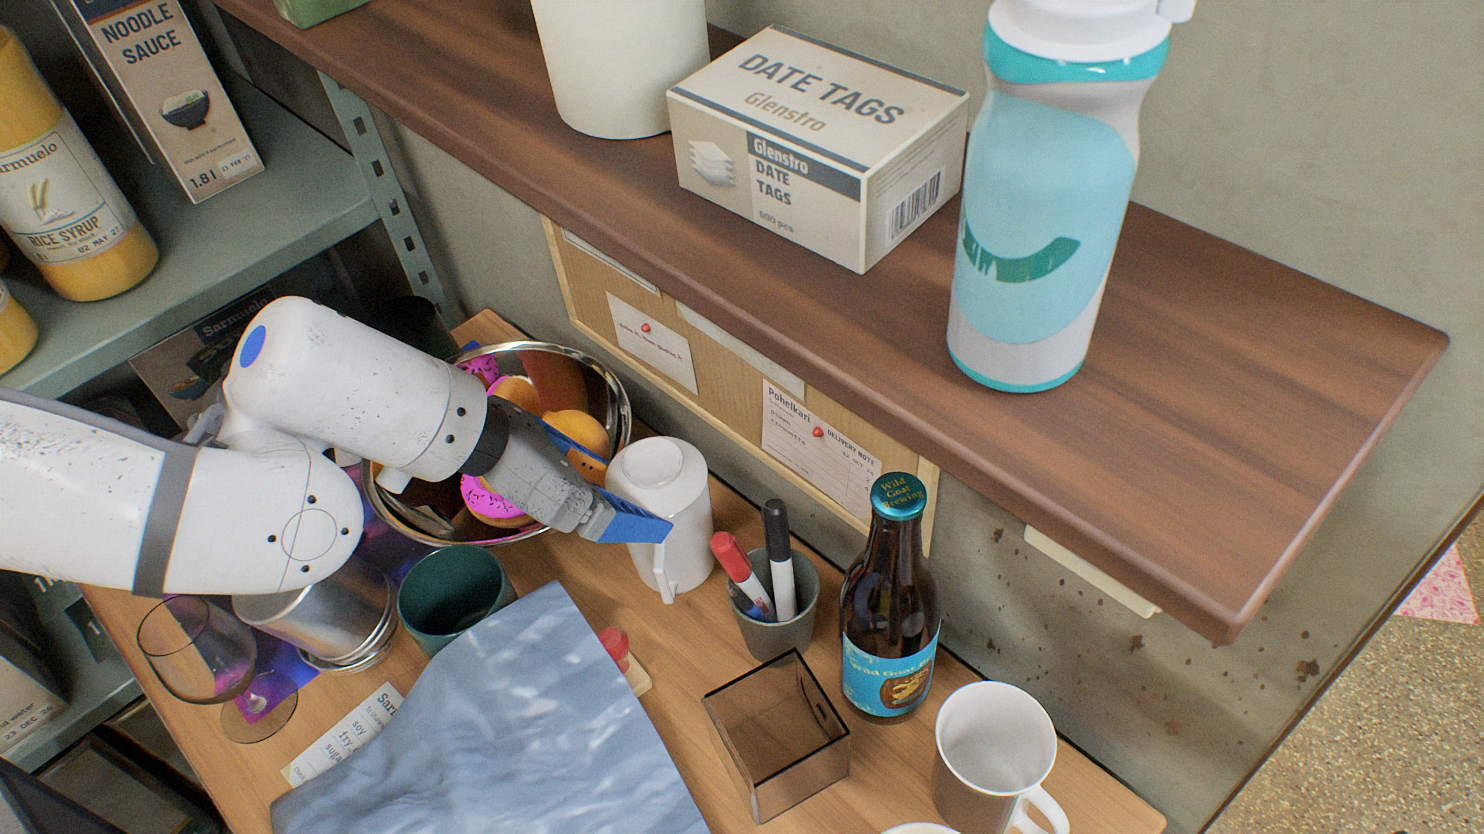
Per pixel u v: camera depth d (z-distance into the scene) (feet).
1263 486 1.074
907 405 1.189
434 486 2.984
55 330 3.039
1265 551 1.020
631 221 1.470
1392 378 1.162
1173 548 1.030
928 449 1.181
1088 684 2.307
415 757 2.336
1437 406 1.283
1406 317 1.226
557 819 2.206
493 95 1.741
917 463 2.201
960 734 2.312
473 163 1.668
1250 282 1.288
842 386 1.237
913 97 1.339
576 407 3.088
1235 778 2.104
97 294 3.079
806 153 1.273
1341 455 1.094
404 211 3.501
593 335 3.114
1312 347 1.204
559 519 2.074
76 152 2.854
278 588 1.648
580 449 2.484
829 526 2.811
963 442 1.144
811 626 2.492
